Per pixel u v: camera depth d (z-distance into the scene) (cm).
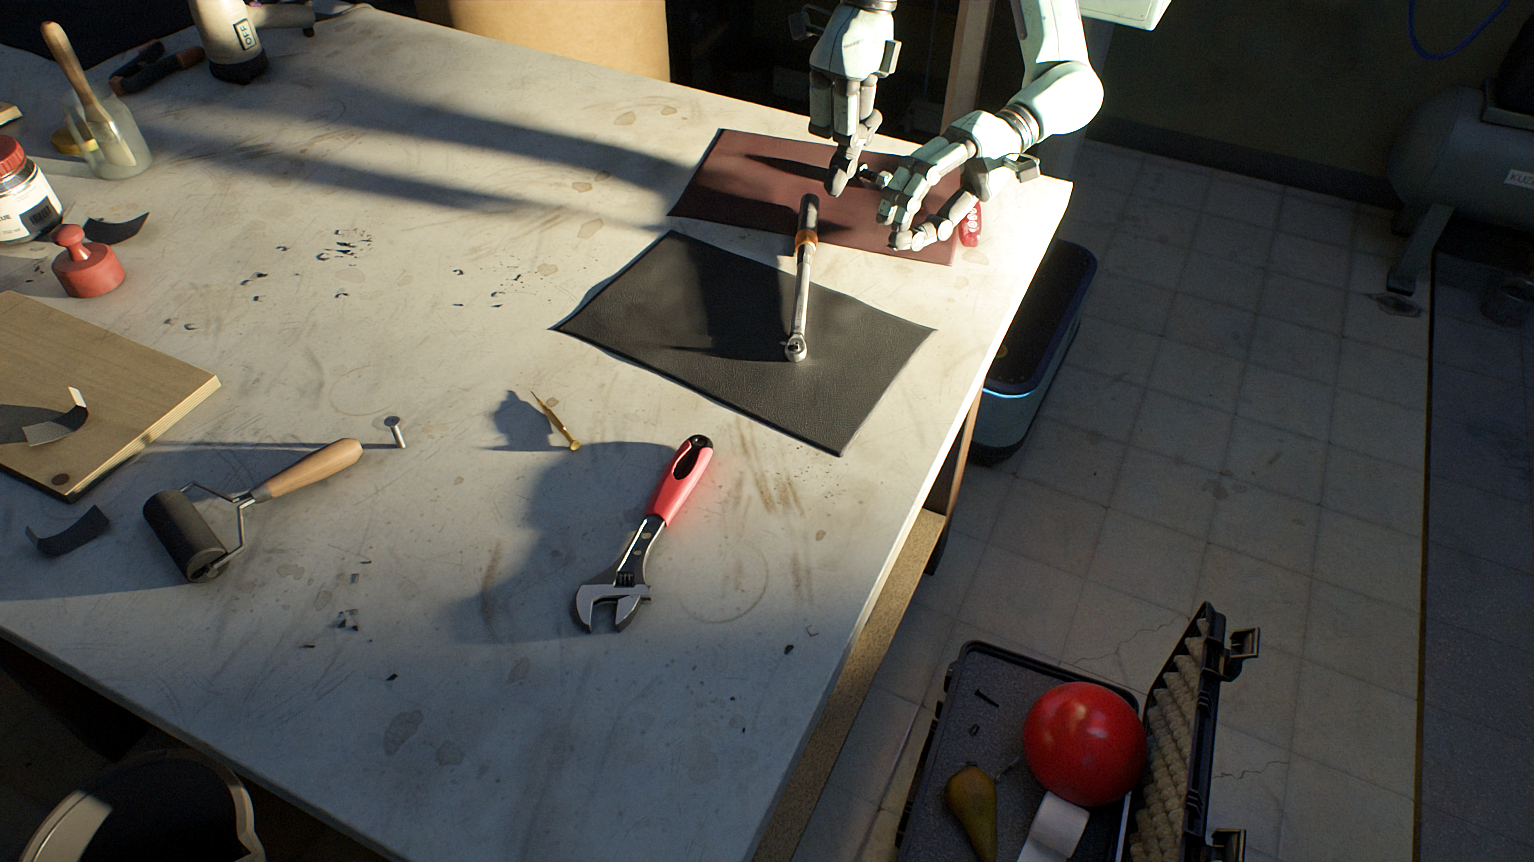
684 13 280.4
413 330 115.5
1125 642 183.3
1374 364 236.1
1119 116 297.4
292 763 79.1
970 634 184.3
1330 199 284.3
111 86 151.5
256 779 80.2
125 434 101.7
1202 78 279.7
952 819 147.5
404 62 161.2
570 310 118.1
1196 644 139.6
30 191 124.1
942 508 177.9
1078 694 143.8
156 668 84.9
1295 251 267.0
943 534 183.6
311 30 166.5
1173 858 119.1
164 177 137.4
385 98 153.0
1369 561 196.3
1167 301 252.0
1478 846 157.9
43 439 100.2
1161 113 291.3
